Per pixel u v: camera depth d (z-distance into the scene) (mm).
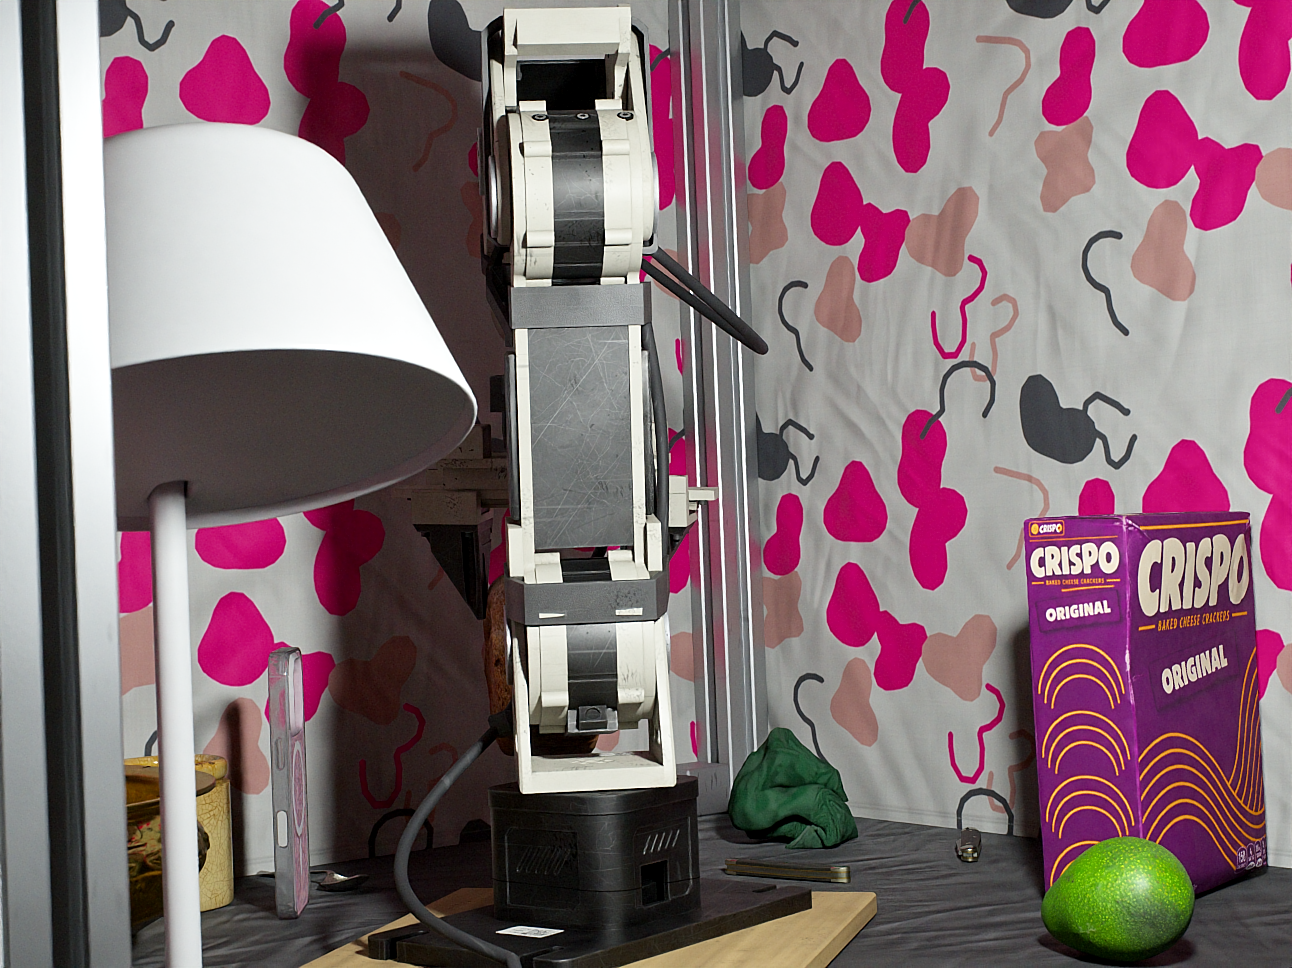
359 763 1460
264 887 1355
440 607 1505
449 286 1520
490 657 1377
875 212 1540
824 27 1577
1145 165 1355
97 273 654
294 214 777
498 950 979
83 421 649
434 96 1518
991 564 1461
